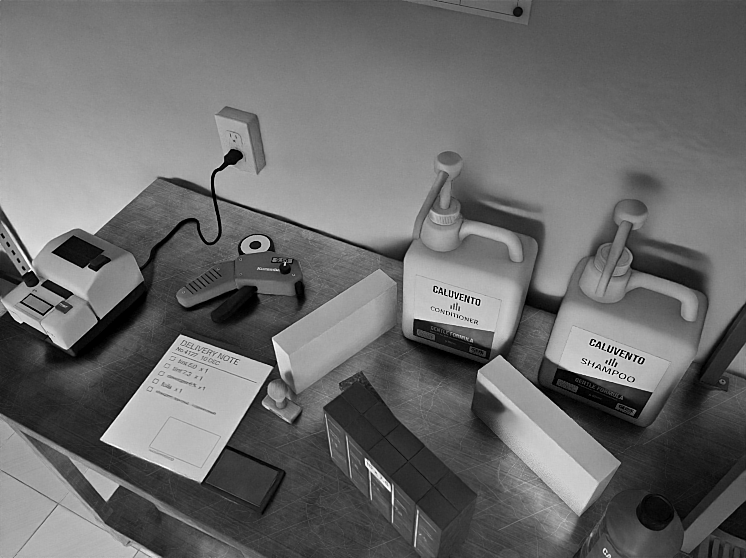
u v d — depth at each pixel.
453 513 0.746
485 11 0.825
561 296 1.128
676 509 0.901
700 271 0.957
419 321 1.047
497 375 0.924
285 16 0.979
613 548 0.684
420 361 1.081
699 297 0.886
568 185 0.958
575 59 0.818
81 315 1.066
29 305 1.060
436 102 0.962
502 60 0.866
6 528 1.800
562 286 1.110
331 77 1.021
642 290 0.896
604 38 0.783
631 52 0.780
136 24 1.140
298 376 1.009
